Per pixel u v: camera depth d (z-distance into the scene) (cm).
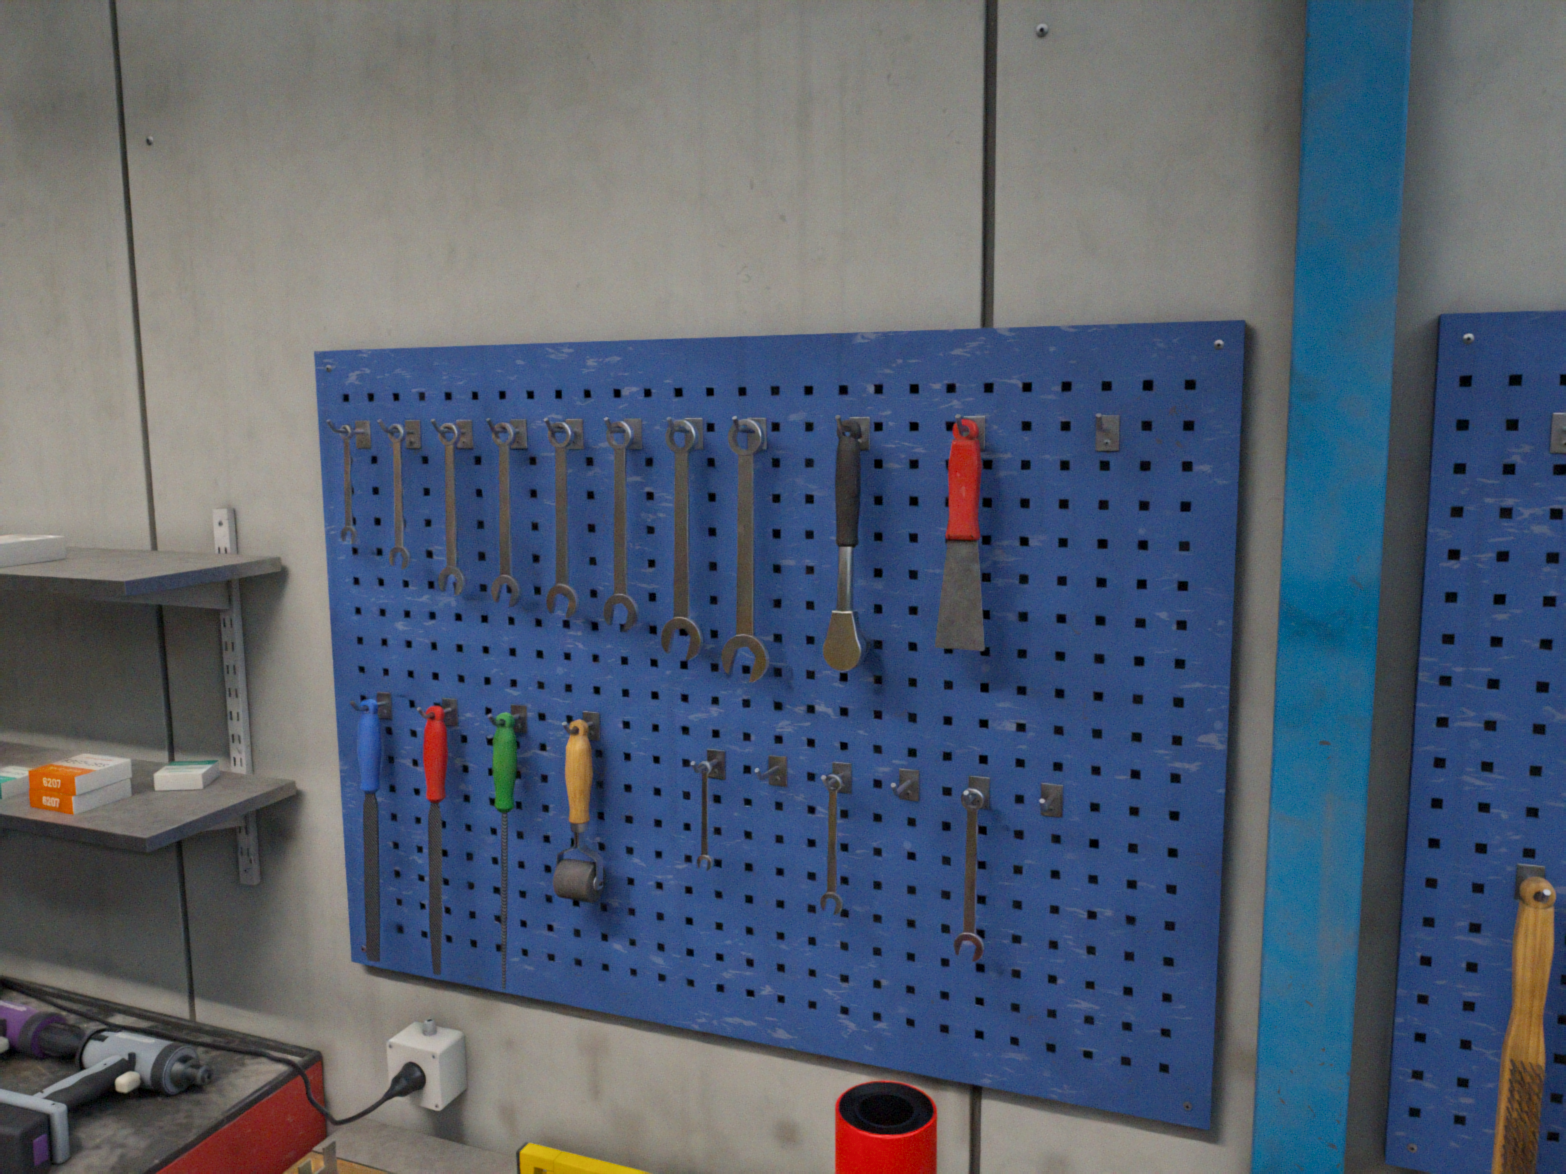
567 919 148.5
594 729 143.2
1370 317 102.3
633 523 137.9
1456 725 109.6
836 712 131.8
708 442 133.1
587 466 139.1
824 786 133.5
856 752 131.5
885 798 131.0
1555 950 109.0
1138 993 123.6
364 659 154.8
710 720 137.6
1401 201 100.5
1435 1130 114.7
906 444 125.0
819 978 136.8
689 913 142.0
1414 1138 115.5
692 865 141.0
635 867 143.9
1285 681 108.6
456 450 145.4
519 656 146.0
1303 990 111.6
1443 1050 113.6
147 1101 158.5
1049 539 120.9
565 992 150.1
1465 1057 112.9
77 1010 181.6
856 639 123.4
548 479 141.3
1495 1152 109.0
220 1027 175.8
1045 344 118.5
